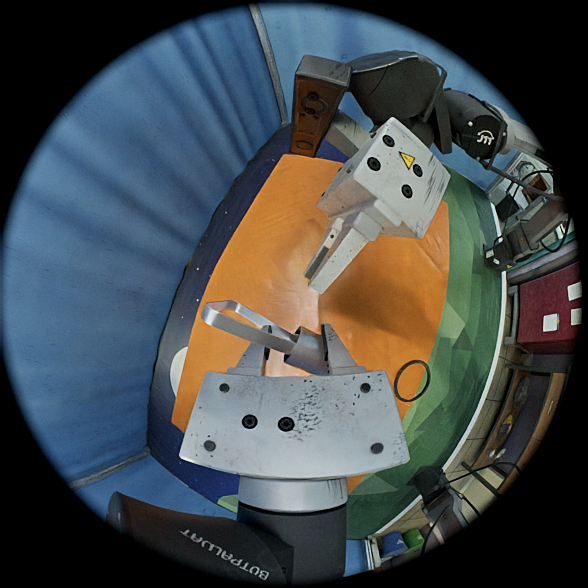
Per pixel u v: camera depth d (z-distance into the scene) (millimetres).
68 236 115
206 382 91
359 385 85
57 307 116
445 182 67
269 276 385
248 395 85
